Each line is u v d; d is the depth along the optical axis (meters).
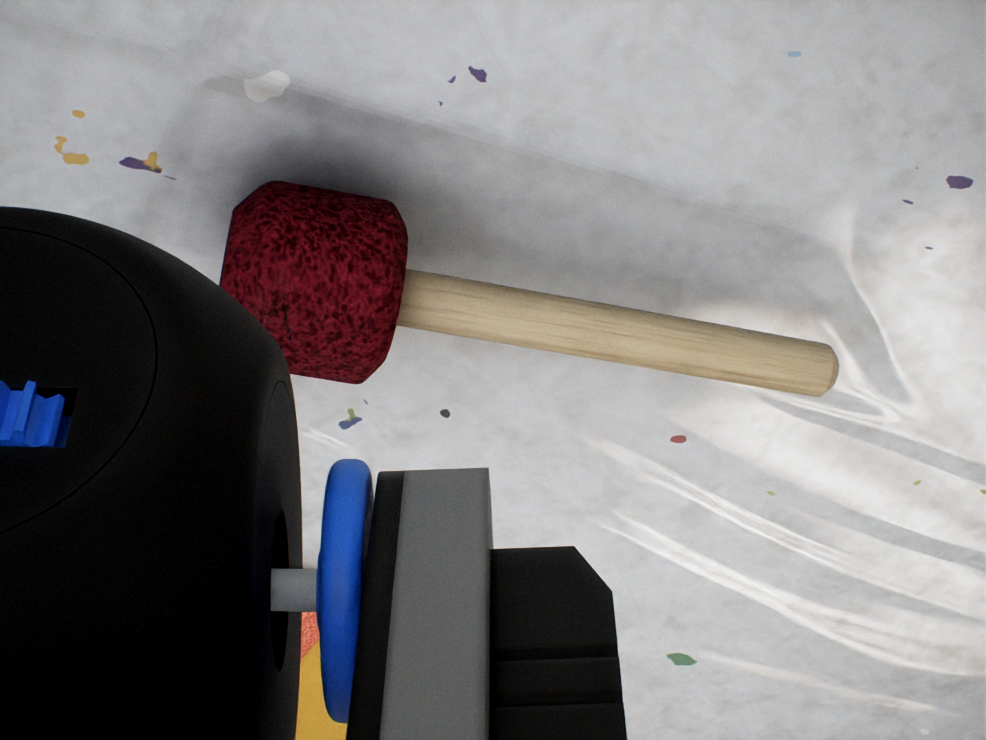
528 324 0.290
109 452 0.086
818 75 0.276
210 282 0.101
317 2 0.264
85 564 0.082
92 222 0.100
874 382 0.332
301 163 0.289
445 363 0.326
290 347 0.276
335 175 0.291
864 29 0.269
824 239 0.303
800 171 0.292
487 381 0.330
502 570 0.100
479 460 0.347
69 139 0.283
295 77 0.275
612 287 0.312
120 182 0.291
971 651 0.405
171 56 0.271
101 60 0.271
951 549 0.373
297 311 0.272
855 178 0.293
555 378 0.329
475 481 0.101
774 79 0.277
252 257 0.271
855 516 0.363
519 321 0.289
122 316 0.093
